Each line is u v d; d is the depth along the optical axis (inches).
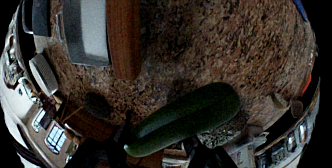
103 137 13.27
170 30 5.37
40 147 79.10
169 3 4.42
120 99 10.07
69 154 124.91
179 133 3.37
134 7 3.11
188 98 3.65
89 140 2.57
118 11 3.07
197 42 5.51
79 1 4.26
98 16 5.09
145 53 6.53
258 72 5.54
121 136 3.49
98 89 9.86
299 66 3.08
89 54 7.09
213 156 2.78
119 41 3.86
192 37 5.39
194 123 3.17
